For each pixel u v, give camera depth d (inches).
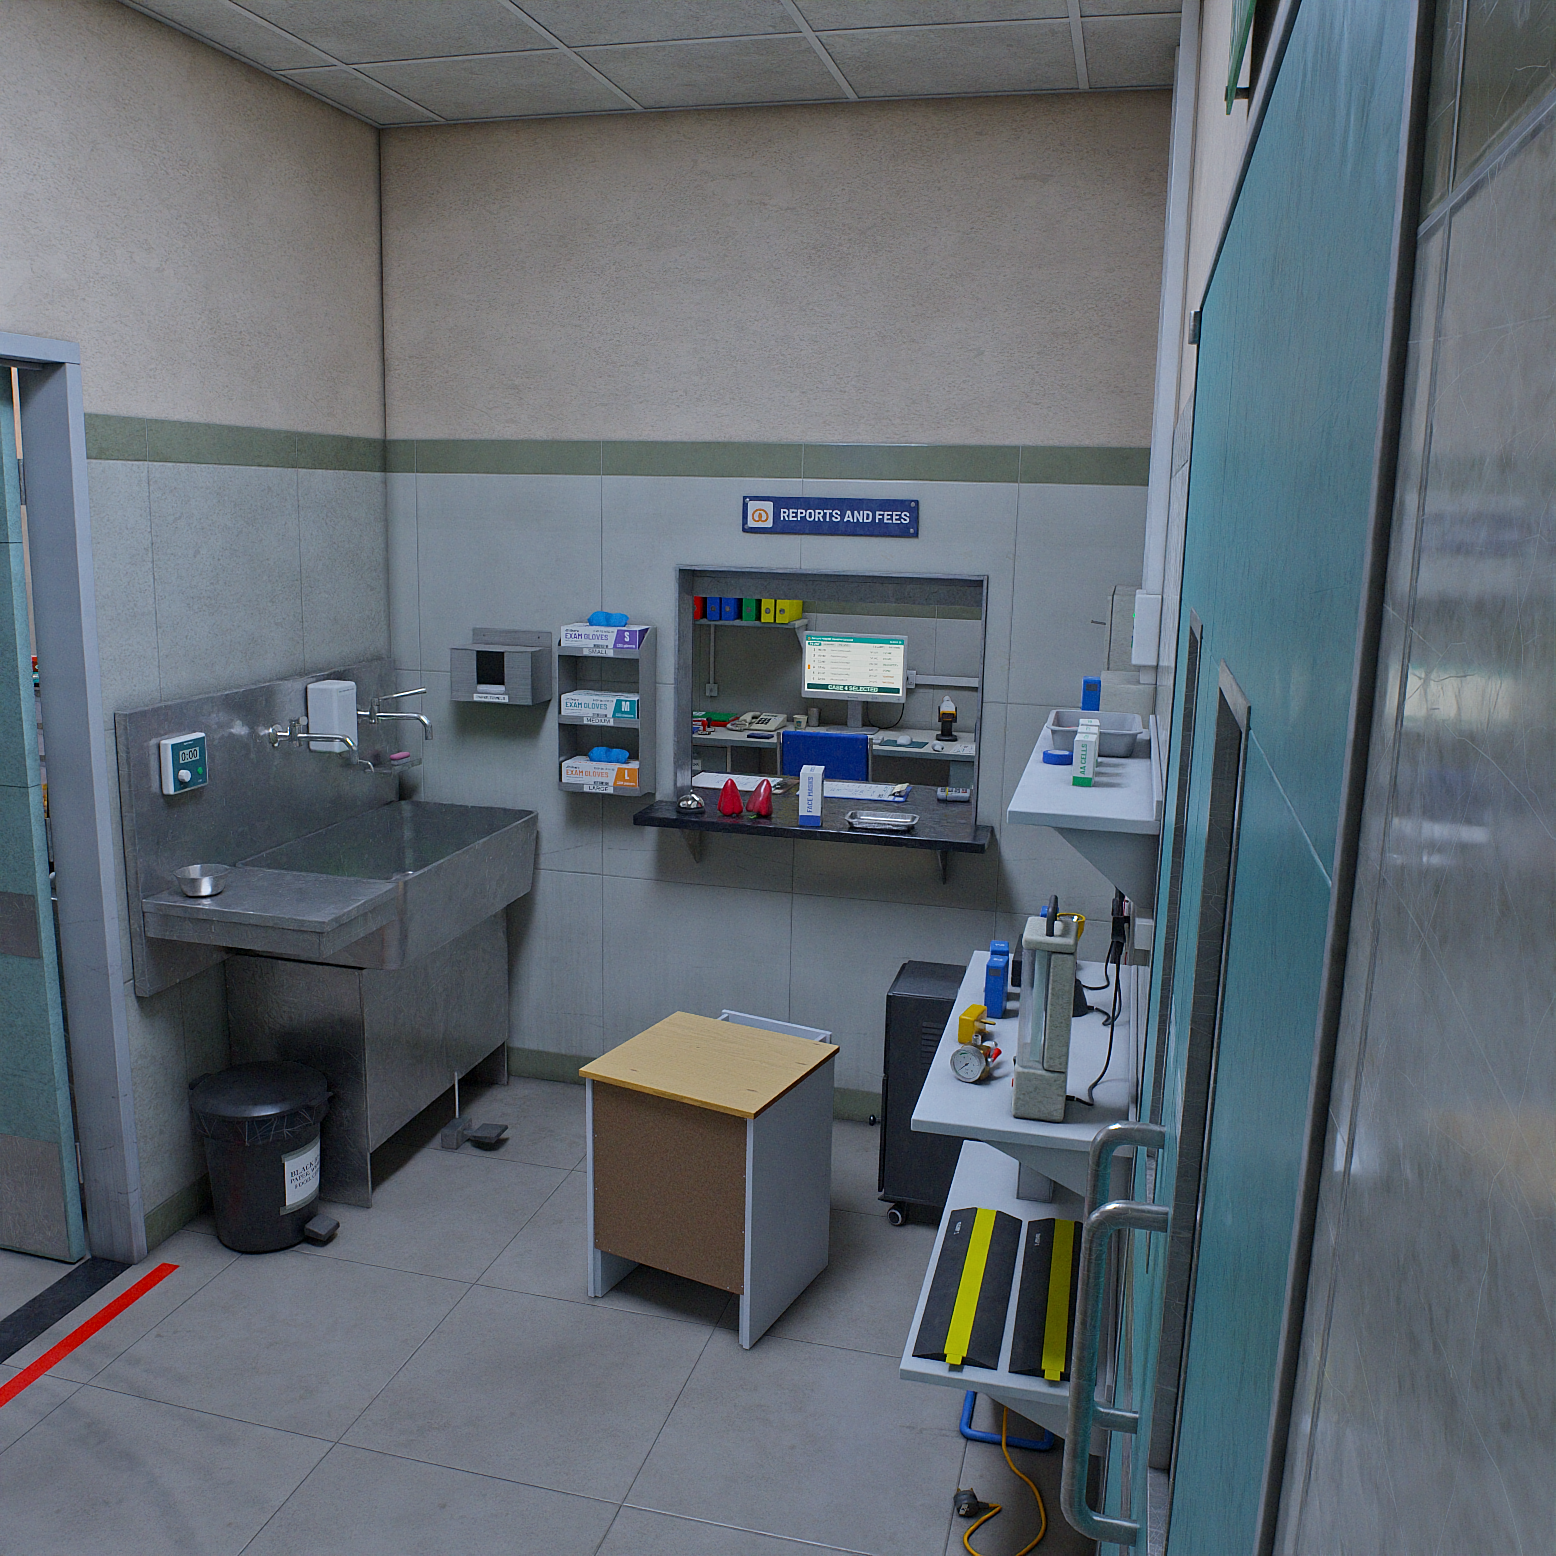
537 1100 167.18
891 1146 137.32
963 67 130.75
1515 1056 8.41
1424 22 13.00
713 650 274.41
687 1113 117.37
